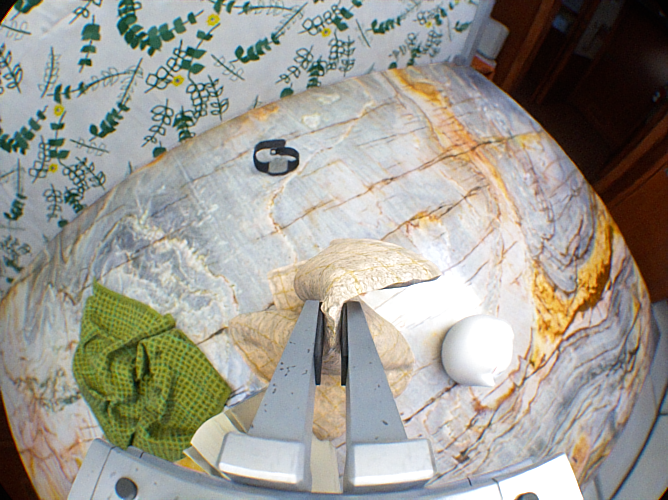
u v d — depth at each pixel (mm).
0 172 159
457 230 379
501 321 255
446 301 338
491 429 268
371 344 92
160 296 323
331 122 455
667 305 662
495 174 430
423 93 512
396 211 386
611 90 1443
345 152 426
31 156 205
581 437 242
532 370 298
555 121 1863
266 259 351
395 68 551
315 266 170
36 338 264
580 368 293
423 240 370
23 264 308
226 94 404
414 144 443
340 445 265
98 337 266
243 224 370
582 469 212
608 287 351
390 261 141
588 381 282
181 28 245
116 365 226
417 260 148
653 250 600
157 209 376
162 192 389
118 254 343
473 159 440
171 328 296
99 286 284
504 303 338
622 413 242
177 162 414
